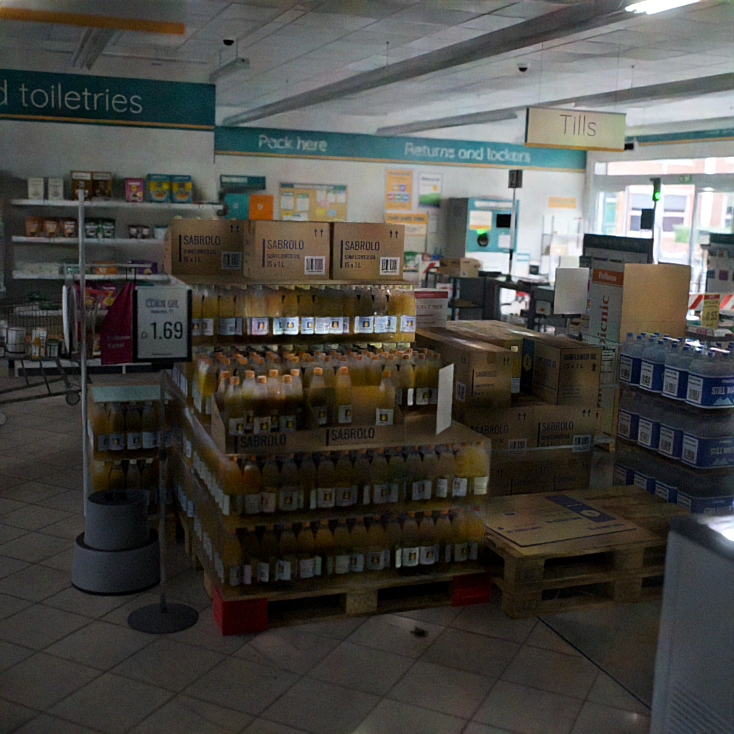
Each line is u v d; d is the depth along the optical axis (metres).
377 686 3.557
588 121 8.243
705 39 7.847
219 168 15.617
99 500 4.328
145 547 4.328
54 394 7.369
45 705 3.339
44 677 3.531
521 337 5.479
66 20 2.882
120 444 4.797
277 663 3.705
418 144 16.729
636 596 4.386
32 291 9.431
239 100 14.334
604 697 3.532
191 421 5.040
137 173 9.642
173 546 4.893
